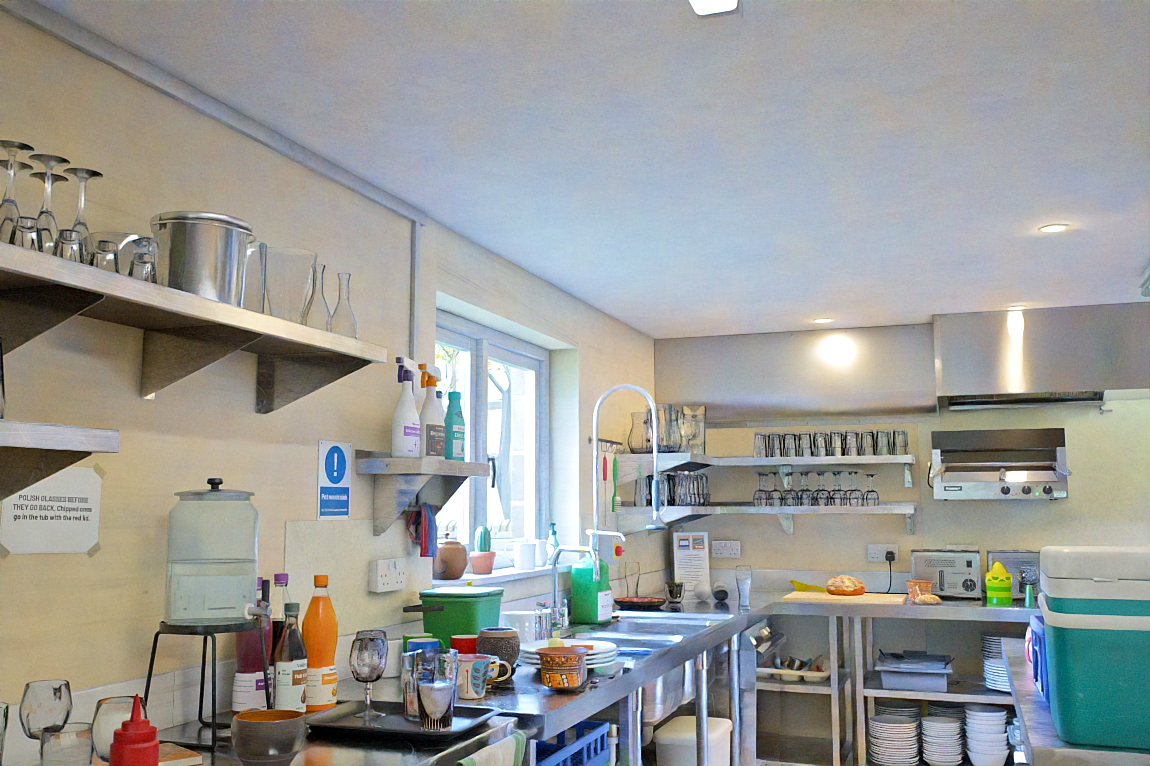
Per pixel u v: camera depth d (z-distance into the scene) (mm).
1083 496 5069
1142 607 1919
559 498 4456
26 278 1626
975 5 1886
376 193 2944
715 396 5483
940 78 2208
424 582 3134
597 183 2922
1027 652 2842
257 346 2316
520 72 2175
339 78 2204
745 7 1893
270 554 2452
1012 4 1883
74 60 1962
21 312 1685
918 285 4275
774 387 5382
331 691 2283
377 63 2130
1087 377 4667
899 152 2670
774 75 2192
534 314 4051
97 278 1593
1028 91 2278
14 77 1834
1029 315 4778
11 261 1448
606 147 2630
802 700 5417
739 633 4359
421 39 2021
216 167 2330
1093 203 3120
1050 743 1947
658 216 3255
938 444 4994
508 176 2859
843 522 5444
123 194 2064
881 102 2339
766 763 4445
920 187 2963
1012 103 2345
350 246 2835
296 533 2545
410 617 3046
